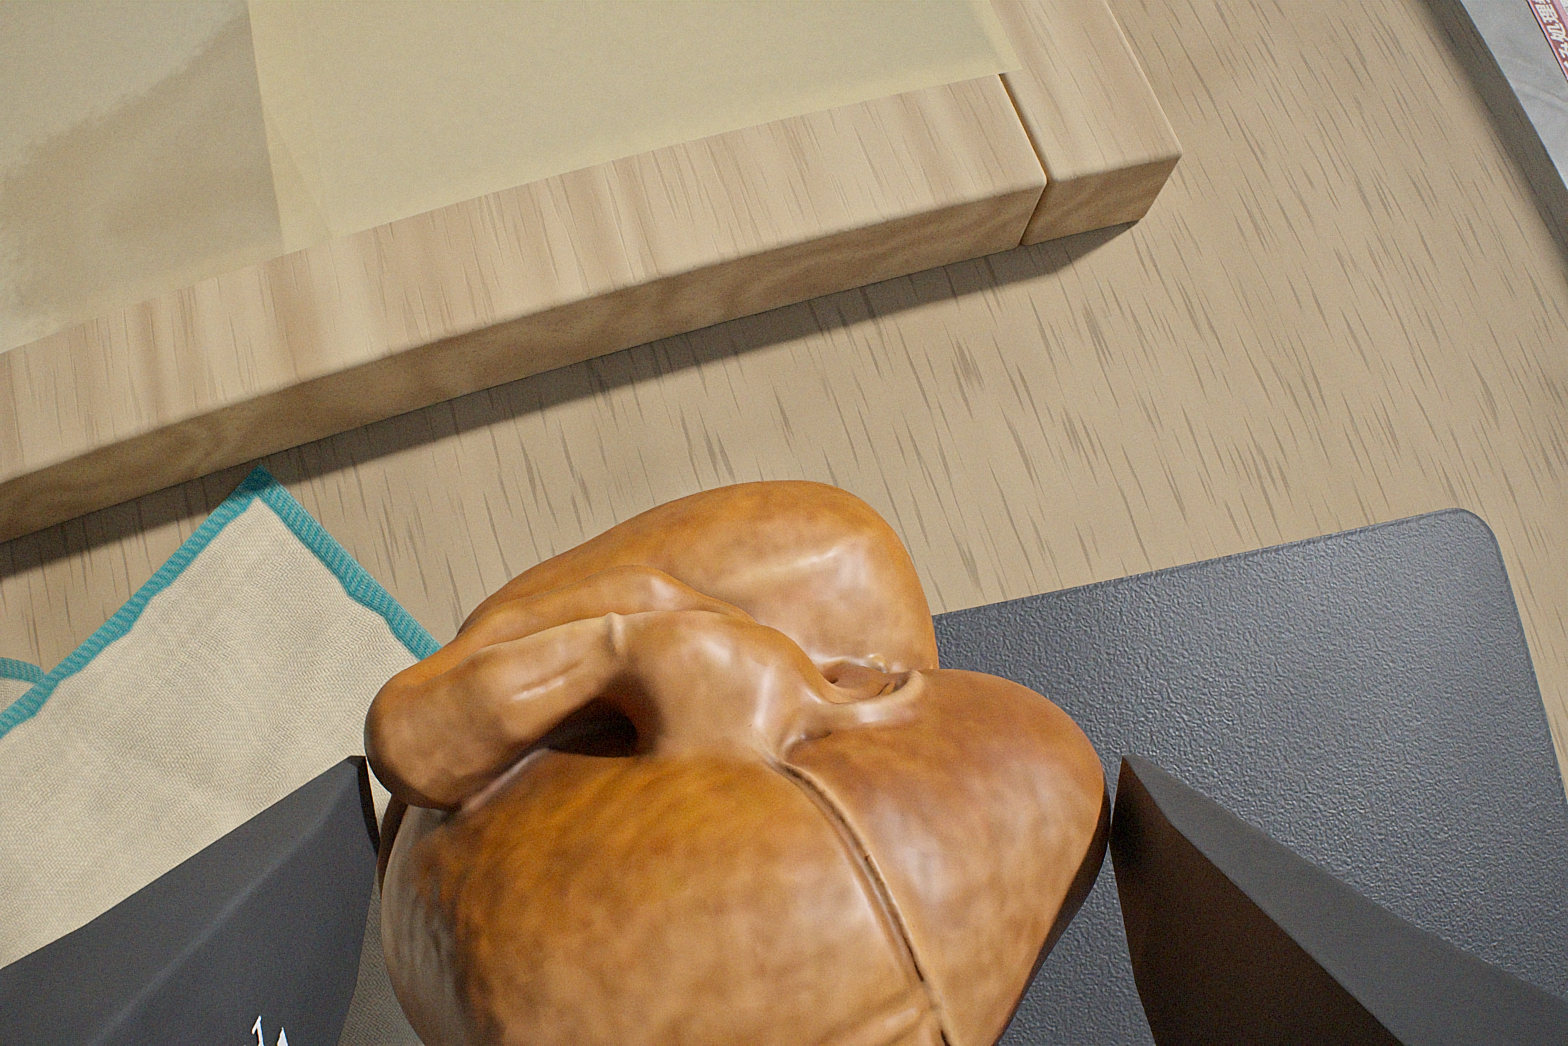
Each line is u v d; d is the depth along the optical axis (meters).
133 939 0.085
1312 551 0.221
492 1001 0.103
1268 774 0.210
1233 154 0.246
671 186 0.207
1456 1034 0.075
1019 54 0.220
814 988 0.098
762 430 0.223
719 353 0.226
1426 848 0.209
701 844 0.103
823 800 0.106
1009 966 0.109
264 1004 0.096
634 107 0.210
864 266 0.223
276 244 0.199
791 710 0.115
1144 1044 0.197
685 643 0.114
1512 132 0.255
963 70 0.217
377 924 0.182
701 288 0.211
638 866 0.104
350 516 0.213
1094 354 0.231
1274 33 0.256
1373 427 0.232
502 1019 0.102
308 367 0.195
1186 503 0.225
